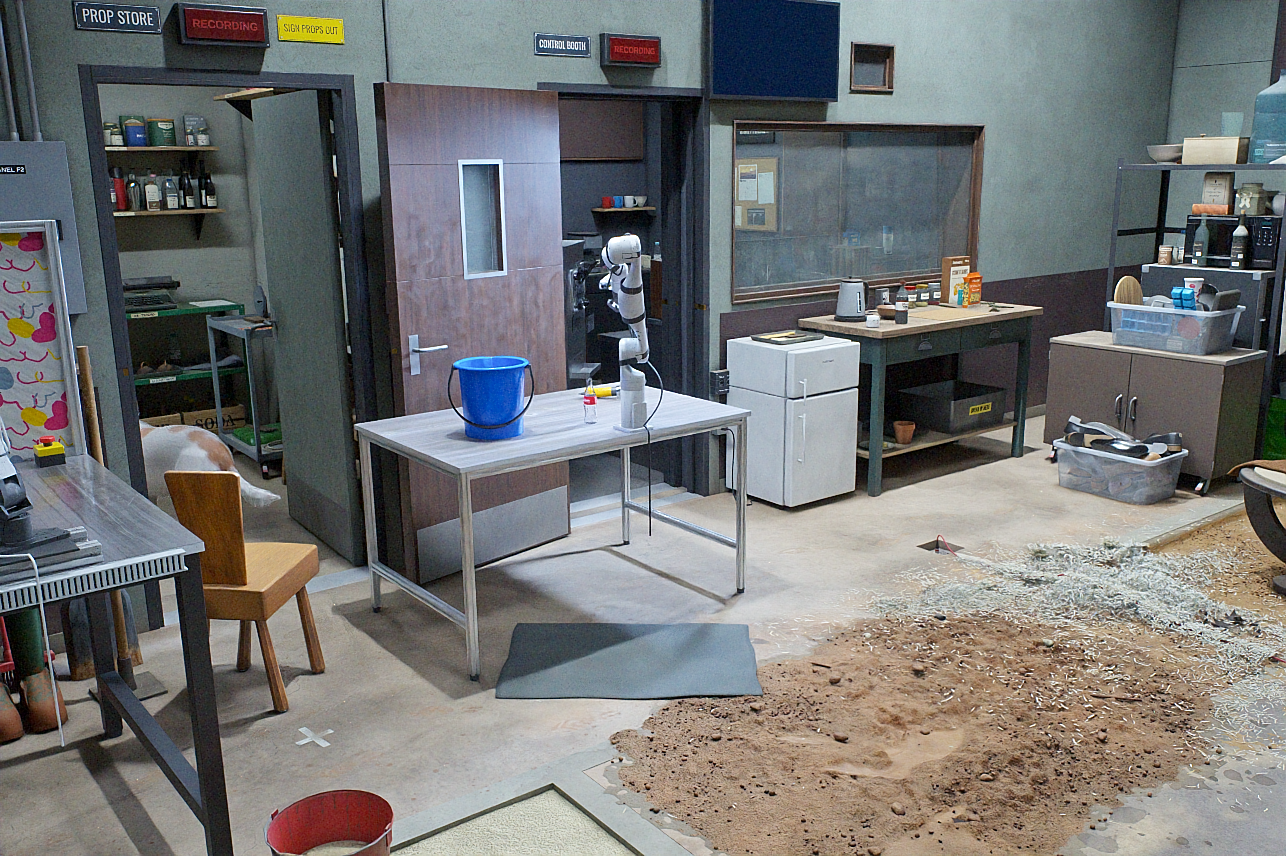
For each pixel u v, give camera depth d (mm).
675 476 6100
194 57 4027
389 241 4365
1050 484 6094
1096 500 5799
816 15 5717
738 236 8853
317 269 4780
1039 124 7113
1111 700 3640
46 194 3729
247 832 2994
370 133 4473
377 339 4654
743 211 8726
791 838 2932
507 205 4745
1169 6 7759
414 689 3800
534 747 3412
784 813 3042
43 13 3720
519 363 4142
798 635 4193
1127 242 7990
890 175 7540
